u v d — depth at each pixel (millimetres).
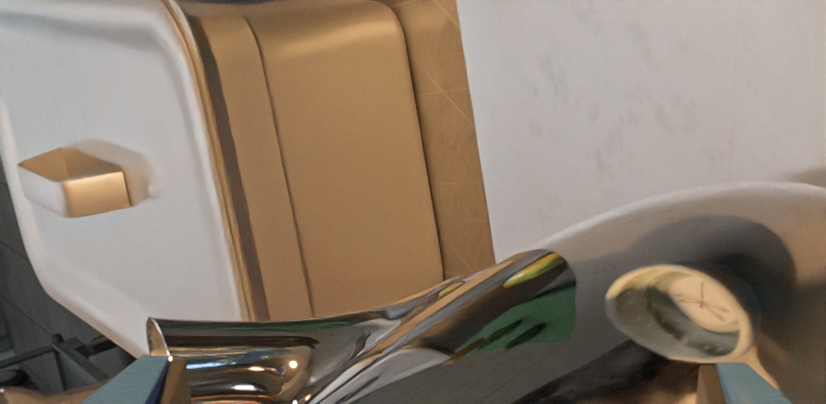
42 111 672
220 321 245
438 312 216
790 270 199
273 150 505
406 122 546
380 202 543
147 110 535
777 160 255
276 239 512
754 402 153
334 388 207
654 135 284
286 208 512
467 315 208
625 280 202
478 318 205
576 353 190
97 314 682
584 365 188
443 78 529
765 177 259
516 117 326
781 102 250
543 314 200
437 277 567
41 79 656
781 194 223
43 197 609
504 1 317
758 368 185
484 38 328
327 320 246
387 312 243
